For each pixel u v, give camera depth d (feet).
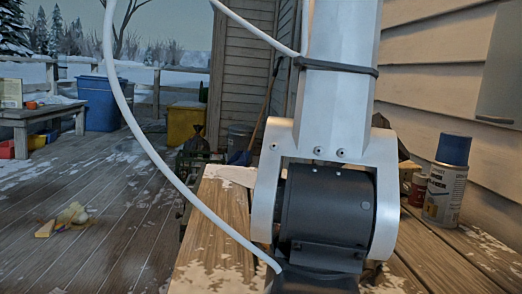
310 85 0.732
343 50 0.729
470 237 1.588
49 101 11.519
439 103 2.202
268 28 12.012
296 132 0.734
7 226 5.982
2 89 9.687
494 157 1.725
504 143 1.681
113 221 6.544
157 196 7.998
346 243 0.681
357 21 0.732
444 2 2.234
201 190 1.874
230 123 12.556
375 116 1.886
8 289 4.417
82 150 11.266
